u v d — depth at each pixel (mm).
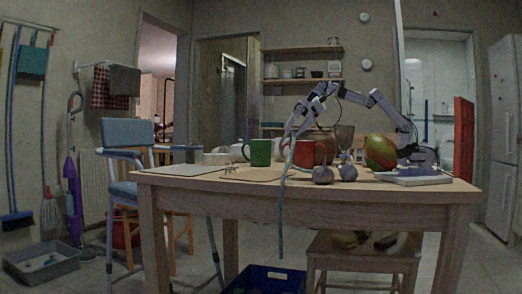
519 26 2351
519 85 1833
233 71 5037
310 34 3126
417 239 1209
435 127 4881
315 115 869
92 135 2247
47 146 1813
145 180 881
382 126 2938
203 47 3887
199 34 3539
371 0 2900
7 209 1457
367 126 2986
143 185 909
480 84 2567
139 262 1911
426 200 641
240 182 784
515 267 1500
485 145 2587
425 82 4910
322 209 760
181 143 3589
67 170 1770
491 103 2545
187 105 3580
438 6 2669
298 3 3149
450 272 637
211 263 2008
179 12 3305
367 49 2948
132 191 1127
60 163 1932
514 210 1848
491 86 2346
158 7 2931
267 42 3277
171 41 5611
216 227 2844
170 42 5675
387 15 2858
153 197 912
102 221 2263
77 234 1810
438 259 687
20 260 1473
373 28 2915
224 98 4785
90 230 2180
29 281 1265
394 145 942
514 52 1826
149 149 1460
